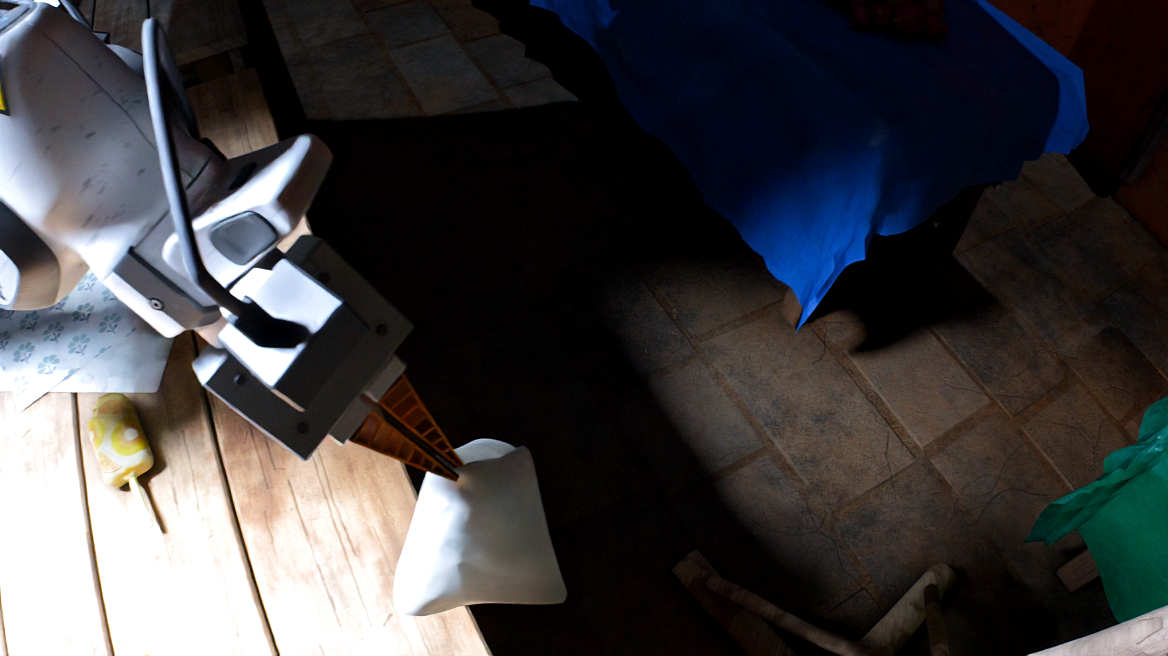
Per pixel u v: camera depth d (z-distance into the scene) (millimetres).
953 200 1803
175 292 307
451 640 550
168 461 626
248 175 317
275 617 548
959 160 1296
